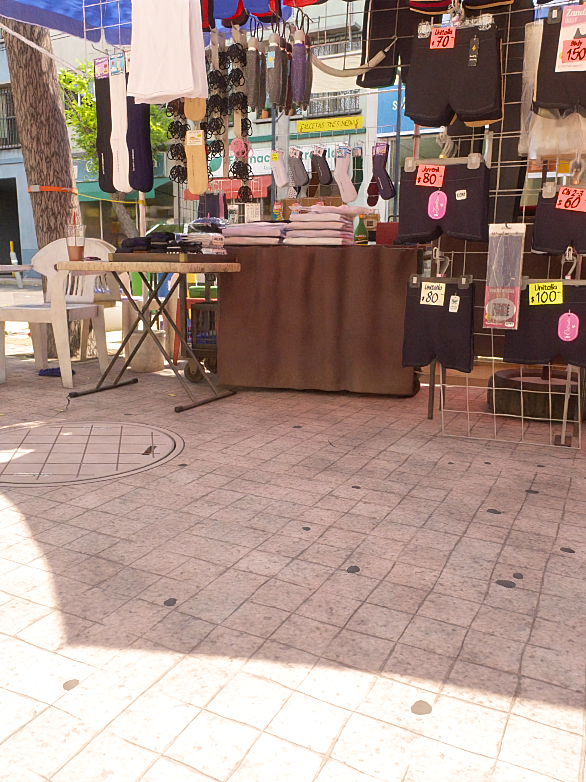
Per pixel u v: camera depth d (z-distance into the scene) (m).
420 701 1.013
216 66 2.664
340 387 3.309
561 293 2.195
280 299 3.266
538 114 2.172
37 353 3.941
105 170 2.999
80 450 2.336
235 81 2.624
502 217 2.423
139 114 2.832
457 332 2.385
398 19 2.451
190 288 4.185
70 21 4.326
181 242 2.819
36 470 2.110
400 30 2.452
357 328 3.191
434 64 2.193
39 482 1.996
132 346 3.970
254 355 3.331
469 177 2.223
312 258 3.179
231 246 3.295
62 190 4.417
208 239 3.059
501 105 2.260
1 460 2.212
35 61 4.258
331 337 3.228
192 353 3.256
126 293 3.132
